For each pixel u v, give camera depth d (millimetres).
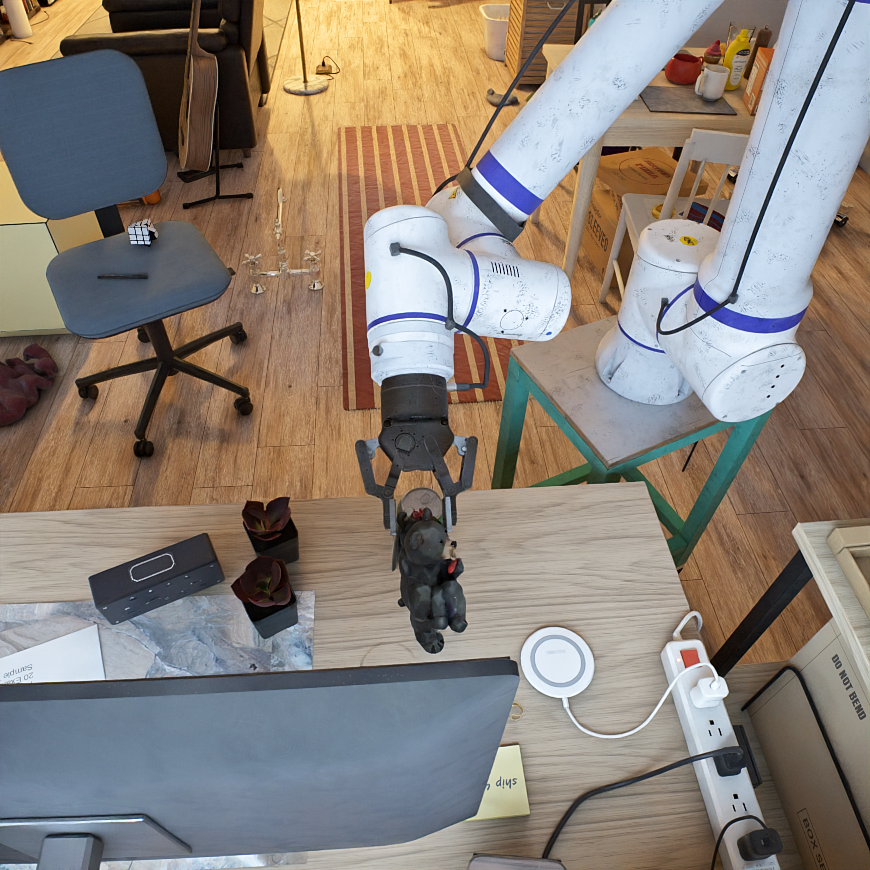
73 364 2308
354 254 2789
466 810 524
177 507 1013
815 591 1767
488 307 770
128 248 1934
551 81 789
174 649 860
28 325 2311
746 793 725
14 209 2078
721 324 919
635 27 728
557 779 765
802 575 846
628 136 2122
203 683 324
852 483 2023
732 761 720
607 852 713
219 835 430
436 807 455
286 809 392
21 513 997
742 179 811
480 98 3972
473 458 733
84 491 1939
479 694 333
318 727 330
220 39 2902
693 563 1822
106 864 690
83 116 1763
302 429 2124
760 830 667
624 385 1213
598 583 942
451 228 857
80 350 2358
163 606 900
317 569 947
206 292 1821
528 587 936
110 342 2390
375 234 748
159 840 415
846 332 2531
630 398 1222
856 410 2241
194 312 2515
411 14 5115
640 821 735
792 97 700
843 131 699
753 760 764
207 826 409
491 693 335
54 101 1704
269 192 3143
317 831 446
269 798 369
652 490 1728
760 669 1135
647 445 1151
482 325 787
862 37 627
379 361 724
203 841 441
